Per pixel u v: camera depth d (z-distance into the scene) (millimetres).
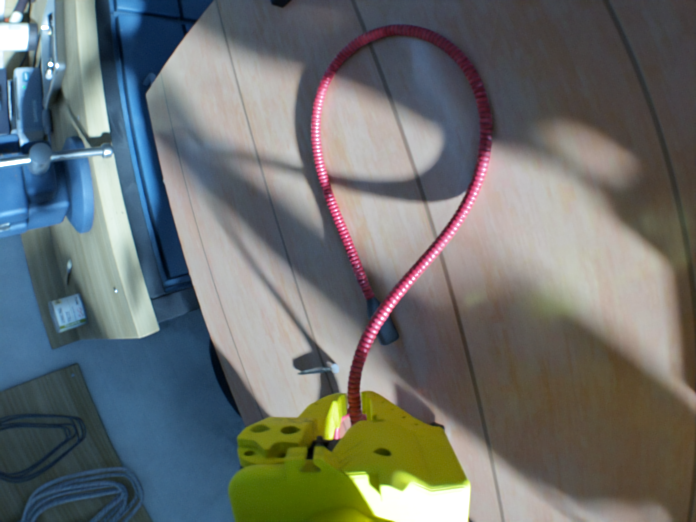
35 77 675
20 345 868
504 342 188
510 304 181
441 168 188
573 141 144
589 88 133
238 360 366
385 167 209
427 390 227
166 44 626
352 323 254
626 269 141
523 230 169
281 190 267
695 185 114
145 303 509
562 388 171
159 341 1223
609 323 151
